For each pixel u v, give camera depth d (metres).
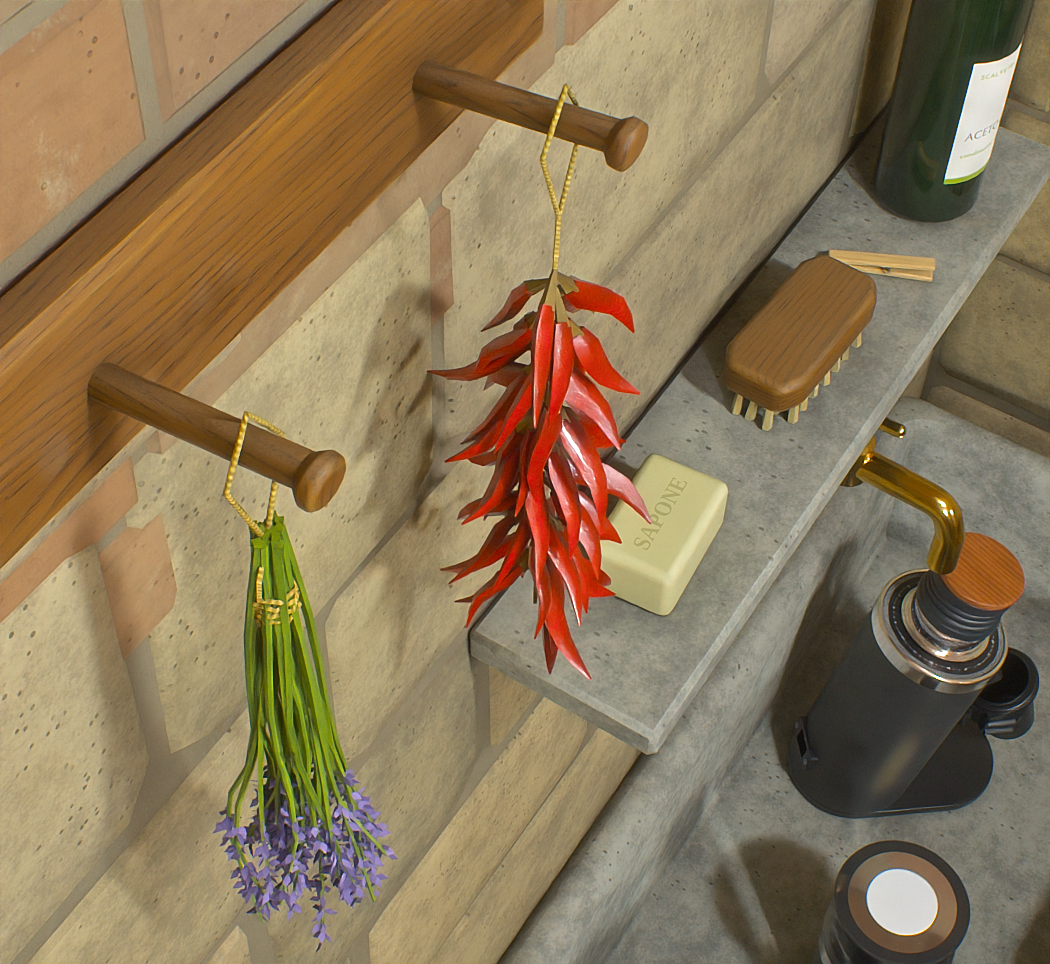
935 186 1.272
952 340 1.993
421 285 0.816
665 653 1.077
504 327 0.917
